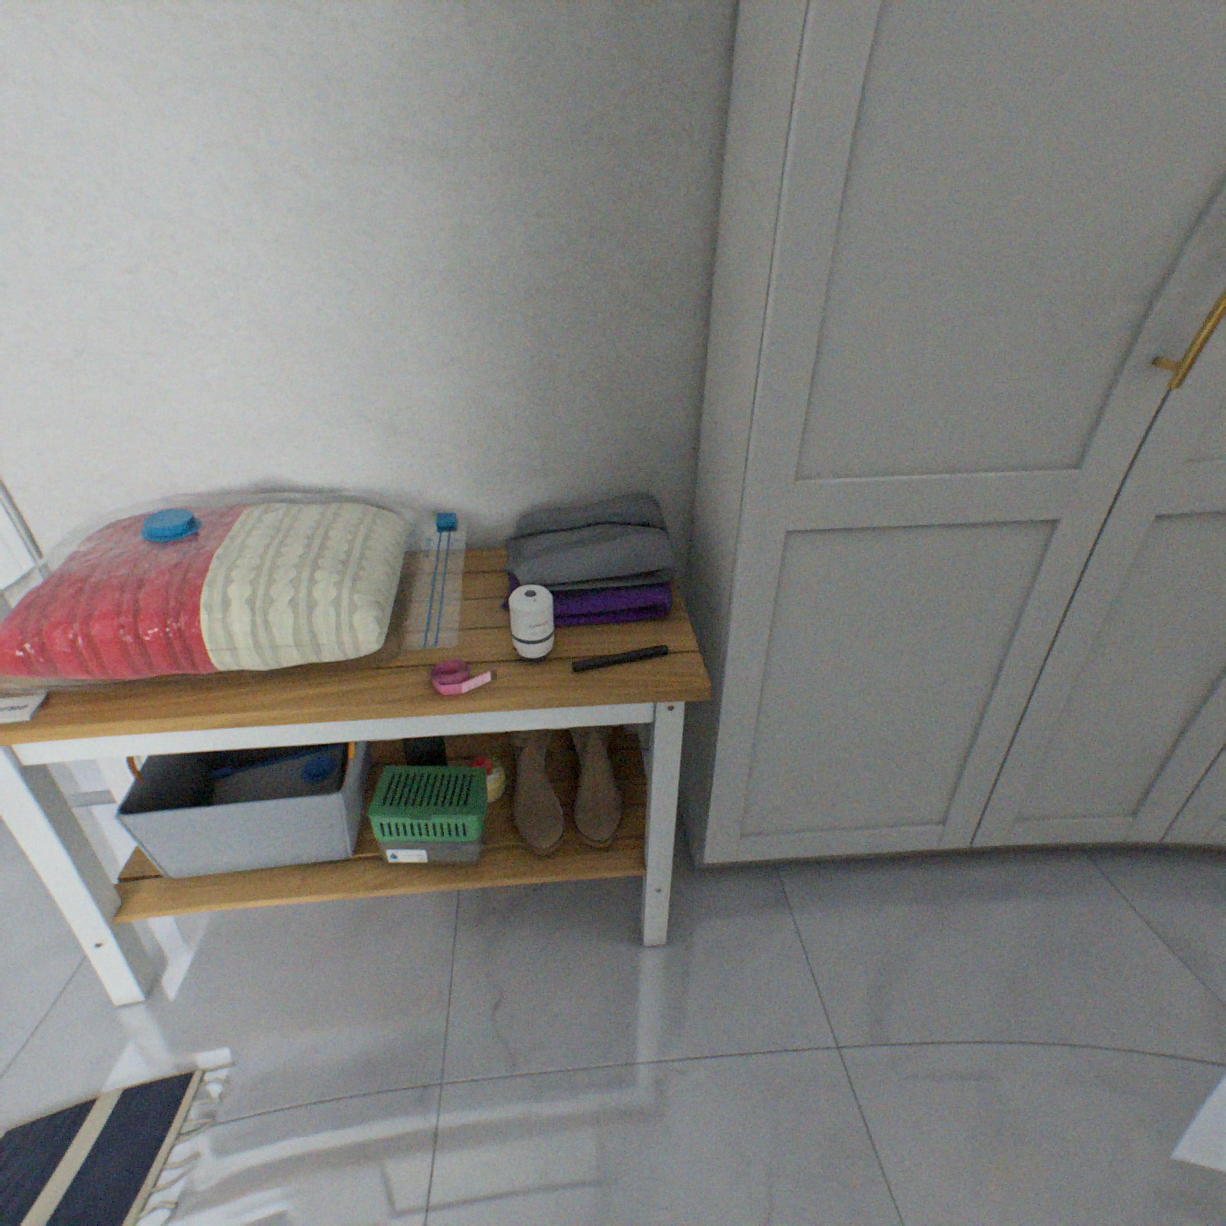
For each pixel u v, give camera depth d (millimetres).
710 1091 1128
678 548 1343
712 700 1208
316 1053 1174
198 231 1015
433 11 917
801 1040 1189
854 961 1297
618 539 1107
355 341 1104
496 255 1058
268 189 995
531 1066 1154
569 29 935
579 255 1067
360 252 1042
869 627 1107
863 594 1073
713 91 979
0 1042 1234
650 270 1086
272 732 988
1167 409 950
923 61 740
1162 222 843
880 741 1239
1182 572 1100
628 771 1397
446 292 1078
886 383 905
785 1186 1045
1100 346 906
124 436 1151
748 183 900
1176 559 1087
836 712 1195
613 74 960
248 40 923
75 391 1112
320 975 1274
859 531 1015
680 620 1106
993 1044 1198
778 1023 1210
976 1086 1151
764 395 891
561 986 1256
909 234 818
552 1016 1215
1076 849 1502
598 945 1317
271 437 1170
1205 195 836
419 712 956
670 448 1237
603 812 1267
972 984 1271
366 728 999
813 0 705
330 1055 1171
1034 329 887
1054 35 747
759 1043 1184
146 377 1108
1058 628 1134
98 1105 1145
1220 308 847
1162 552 1078
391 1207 1030
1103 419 949
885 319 864
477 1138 1081
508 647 1048
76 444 1153
